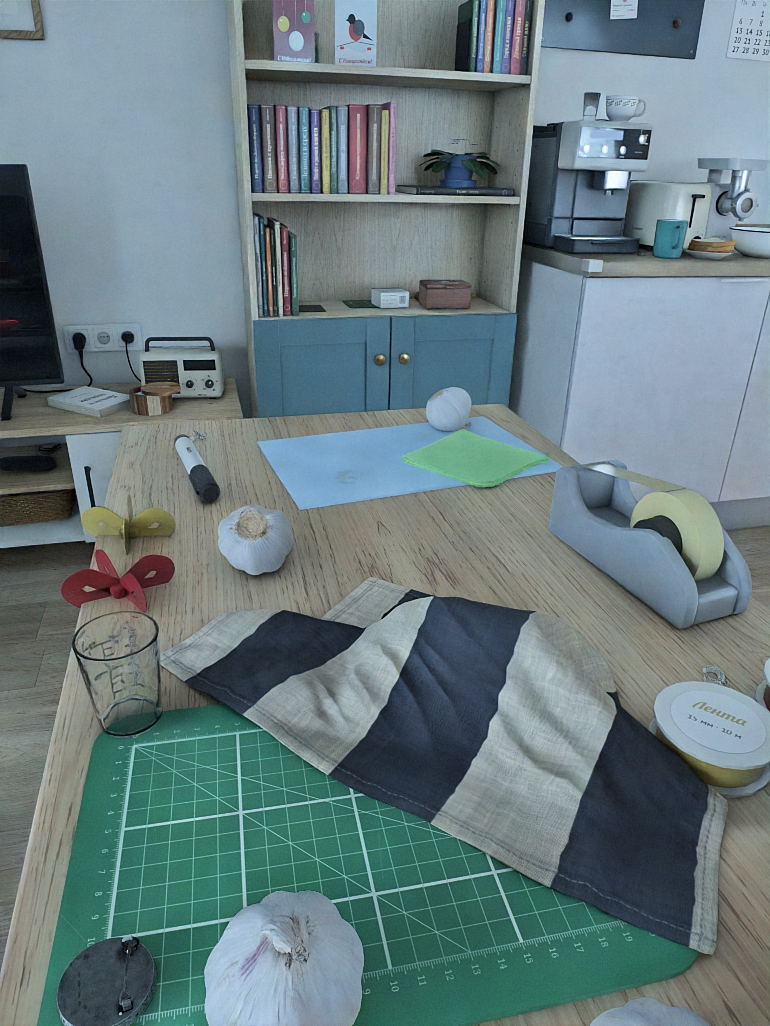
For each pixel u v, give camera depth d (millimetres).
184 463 652
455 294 2126
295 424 783
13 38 1783
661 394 2077
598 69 2176
